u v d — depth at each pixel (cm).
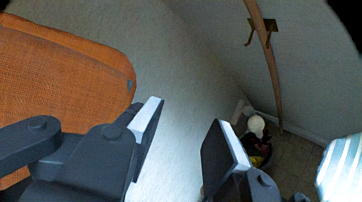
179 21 36.3
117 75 13.8
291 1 13.6
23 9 13.1
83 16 22.1
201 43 44.8
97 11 23.3
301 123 68.9
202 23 34.7
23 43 6.6
